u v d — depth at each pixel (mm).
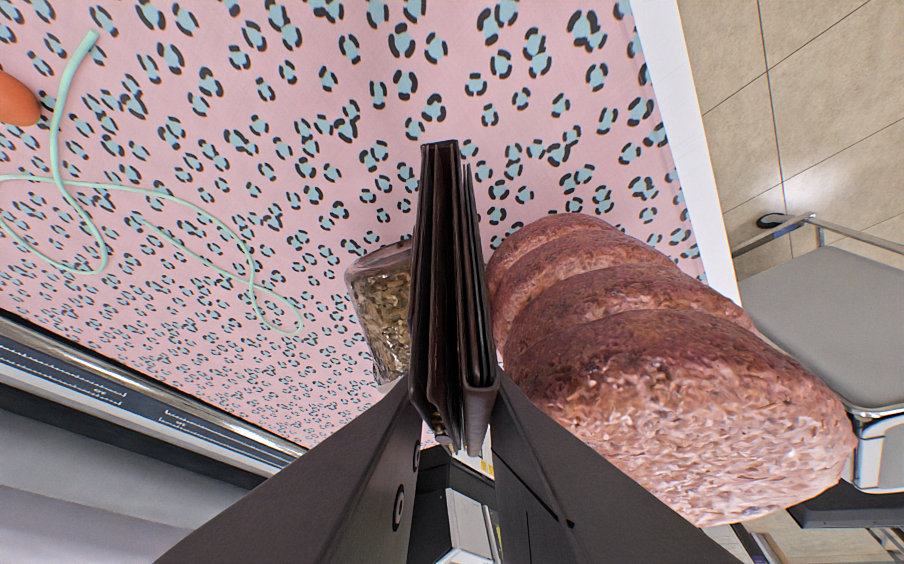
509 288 269
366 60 248
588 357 150
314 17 233
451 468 1218
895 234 1127
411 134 282
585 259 228
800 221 1007
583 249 232
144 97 279
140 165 322
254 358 545
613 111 259
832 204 1073
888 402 651
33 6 242
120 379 651
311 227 357
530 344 213
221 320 482
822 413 122
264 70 258
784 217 1049
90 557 657
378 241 362
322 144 294
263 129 289
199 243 385
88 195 351
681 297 175
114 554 687
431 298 56
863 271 830
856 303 796
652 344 139
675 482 160
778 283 960
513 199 316
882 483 845
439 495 1153
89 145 312
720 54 835
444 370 59
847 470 829
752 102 900
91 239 394
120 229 380
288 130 288
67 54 261
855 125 917
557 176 297
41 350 589
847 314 794
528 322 226
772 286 967
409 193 320
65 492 660
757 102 899
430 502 1161
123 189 337
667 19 221
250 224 360
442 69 248
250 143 299
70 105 288
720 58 841
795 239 1169
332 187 322
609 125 266
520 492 50
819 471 136
